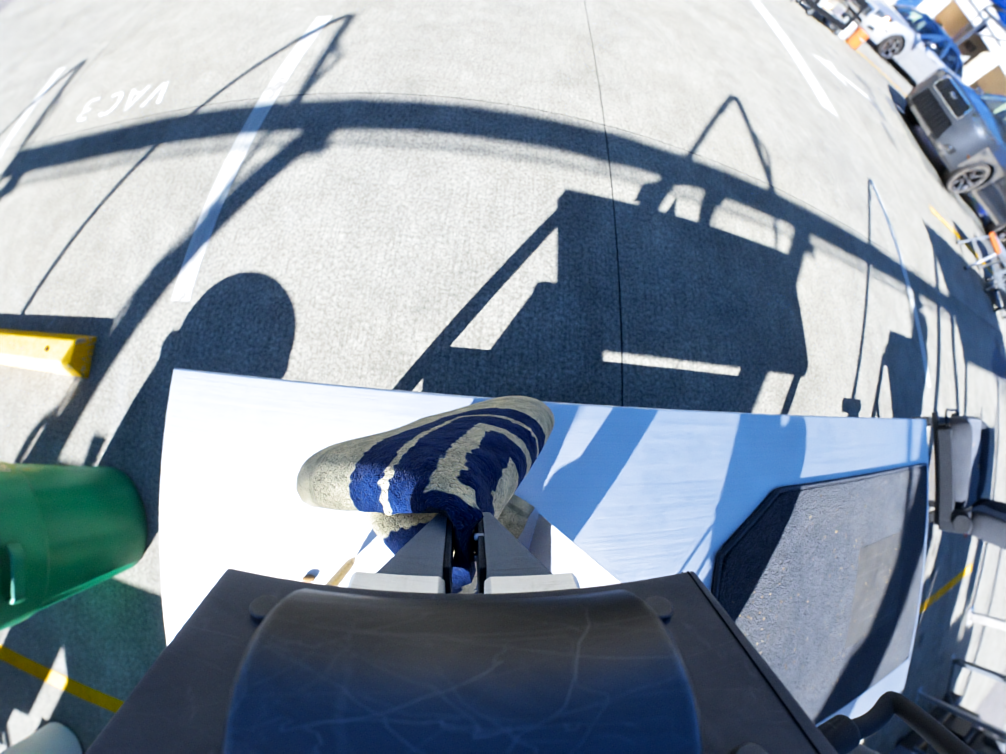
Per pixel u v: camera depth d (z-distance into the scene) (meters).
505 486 0.146
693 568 0.324
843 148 2.002
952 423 0.947
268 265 1.042
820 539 0.351
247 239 1.044
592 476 0.326
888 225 1.908
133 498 0.768
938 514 0.944
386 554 0.281
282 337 1.010
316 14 1.330
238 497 0.265
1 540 0.301
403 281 1.112
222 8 1.258
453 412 0.259
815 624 0.327
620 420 0.341
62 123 0.935
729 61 1.881
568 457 0.325
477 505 0.117
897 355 1.582
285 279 1.045
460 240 1.173
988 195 2.595
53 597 0.407
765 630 0.314
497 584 0.078
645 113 1.495
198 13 1.225
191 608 0.230
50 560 0.409
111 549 0.617
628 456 0.335
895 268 1.790
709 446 0.353
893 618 0.355
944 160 2.596
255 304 1.011
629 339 1.209
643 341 1.217
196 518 0.252
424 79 1.310
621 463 0.333
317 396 0.297
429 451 0.136
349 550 0.276
